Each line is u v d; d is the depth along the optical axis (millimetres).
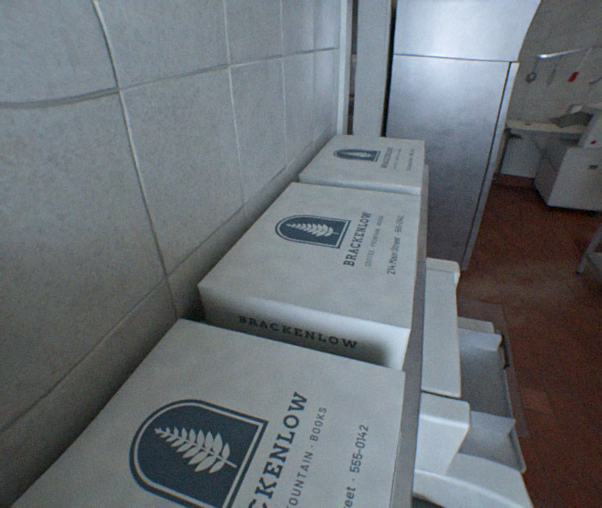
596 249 3344
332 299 392
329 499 234
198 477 246
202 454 262
